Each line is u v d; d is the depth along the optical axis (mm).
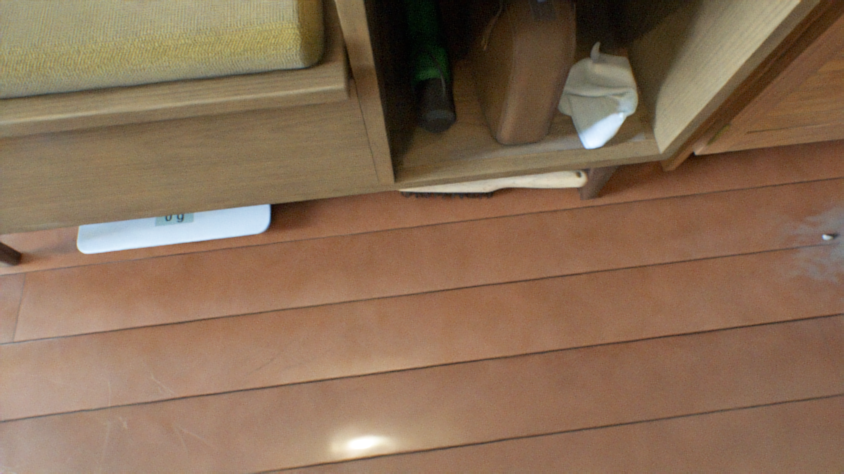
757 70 566
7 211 500
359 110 410
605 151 566
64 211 516
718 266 741
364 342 703
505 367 690
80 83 325
